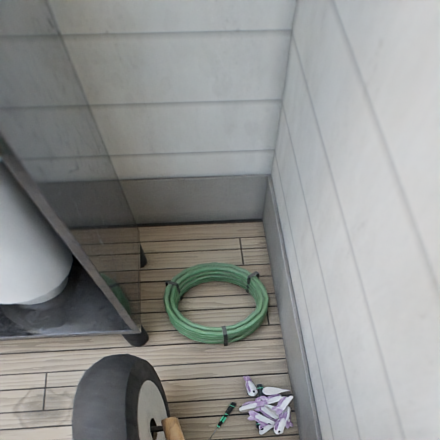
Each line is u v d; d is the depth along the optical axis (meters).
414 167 0.285
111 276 0.587
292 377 0.809
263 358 0.864
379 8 0.313
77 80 0.515
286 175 0.717
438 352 0.277
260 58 0.619
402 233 0.312
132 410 0.457
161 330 0.887
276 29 0.579
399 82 0.294
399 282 0.325
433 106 0.255
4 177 0.523
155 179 0.859
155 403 0.666
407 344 0.321
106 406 0.413
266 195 0.914
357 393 0.452
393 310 0.340
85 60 0.604
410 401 0.325
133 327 0.739
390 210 0.328
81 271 0.808
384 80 0.316
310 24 0.491
